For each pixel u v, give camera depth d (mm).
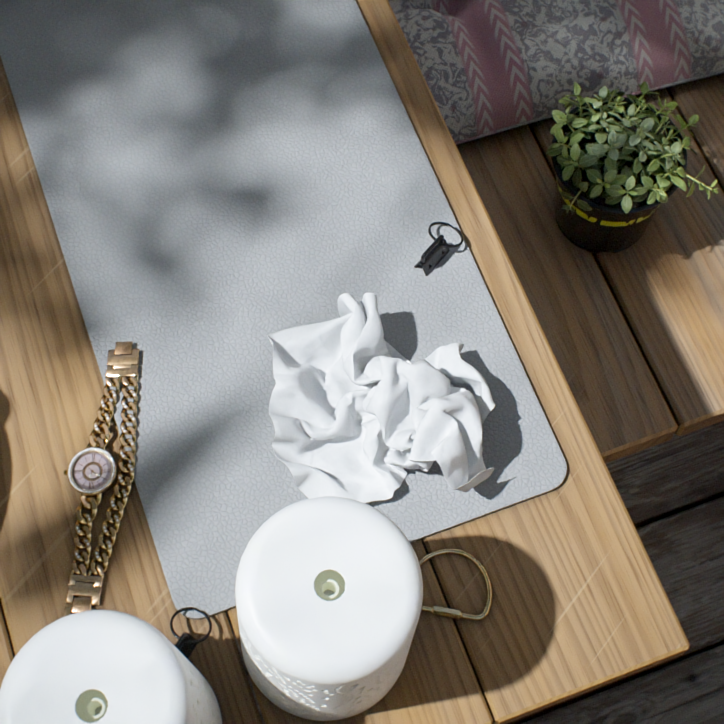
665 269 1252
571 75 1281
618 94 1197
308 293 910
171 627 807
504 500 850
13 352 898
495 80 1277
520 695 805
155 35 998
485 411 846
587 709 1531
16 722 664
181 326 901
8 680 673
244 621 685
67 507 854
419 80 985
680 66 1302
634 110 1161
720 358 1215
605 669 811
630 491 1636
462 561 838
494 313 903
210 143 959
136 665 674
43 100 975
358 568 695
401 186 944
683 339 1223
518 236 1268
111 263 921
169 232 930
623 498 1633
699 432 1667
